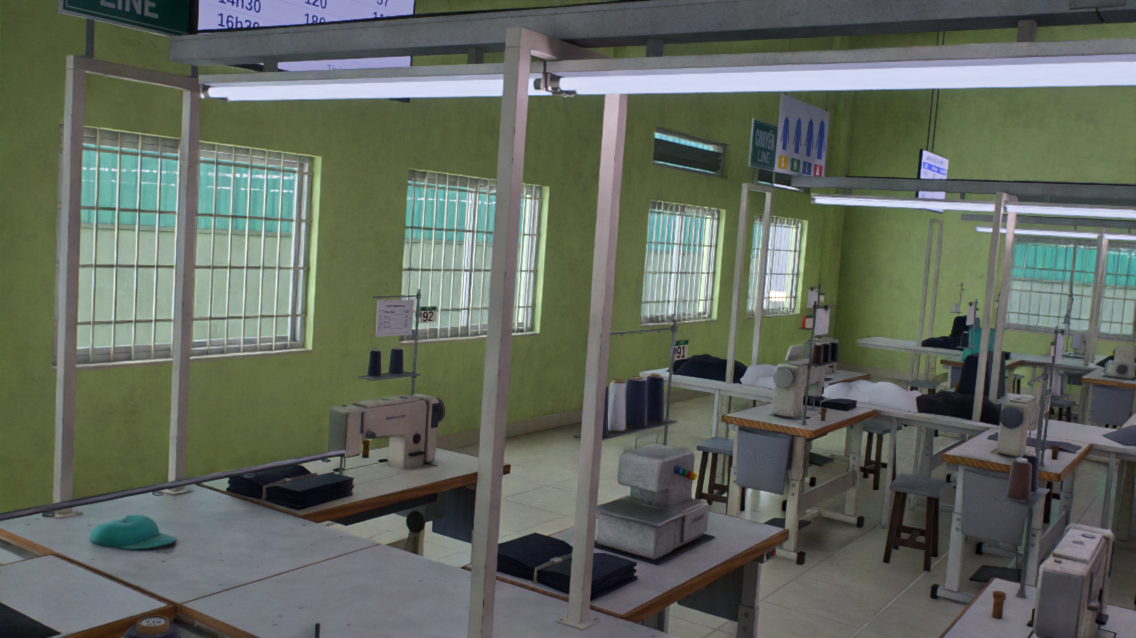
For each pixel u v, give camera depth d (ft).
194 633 8.158
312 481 11.458
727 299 38.195
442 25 7.921
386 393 23.520
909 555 19.398
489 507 7.173
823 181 22.559
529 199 27.605
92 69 10.048
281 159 20.614
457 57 24.326
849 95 45.582
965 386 23.395
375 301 22.914
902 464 27.747
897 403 21.270
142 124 17.755
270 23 11.028
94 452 17.655
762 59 6.446
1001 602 9.215
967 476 16.555
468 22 7.777
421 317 14.204
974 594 16.783
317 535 10.226
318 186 21.244
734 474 18.994
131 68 10.387
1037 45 5.559
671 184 33.687
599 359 8.183
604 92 7.415
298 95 9.185
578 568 8.354
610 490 22.687
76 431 17.341
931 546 18.503
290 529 10.357
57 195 16.878
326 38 8.636
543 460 25.158
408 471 13.081
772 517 21.406
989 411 20.316
